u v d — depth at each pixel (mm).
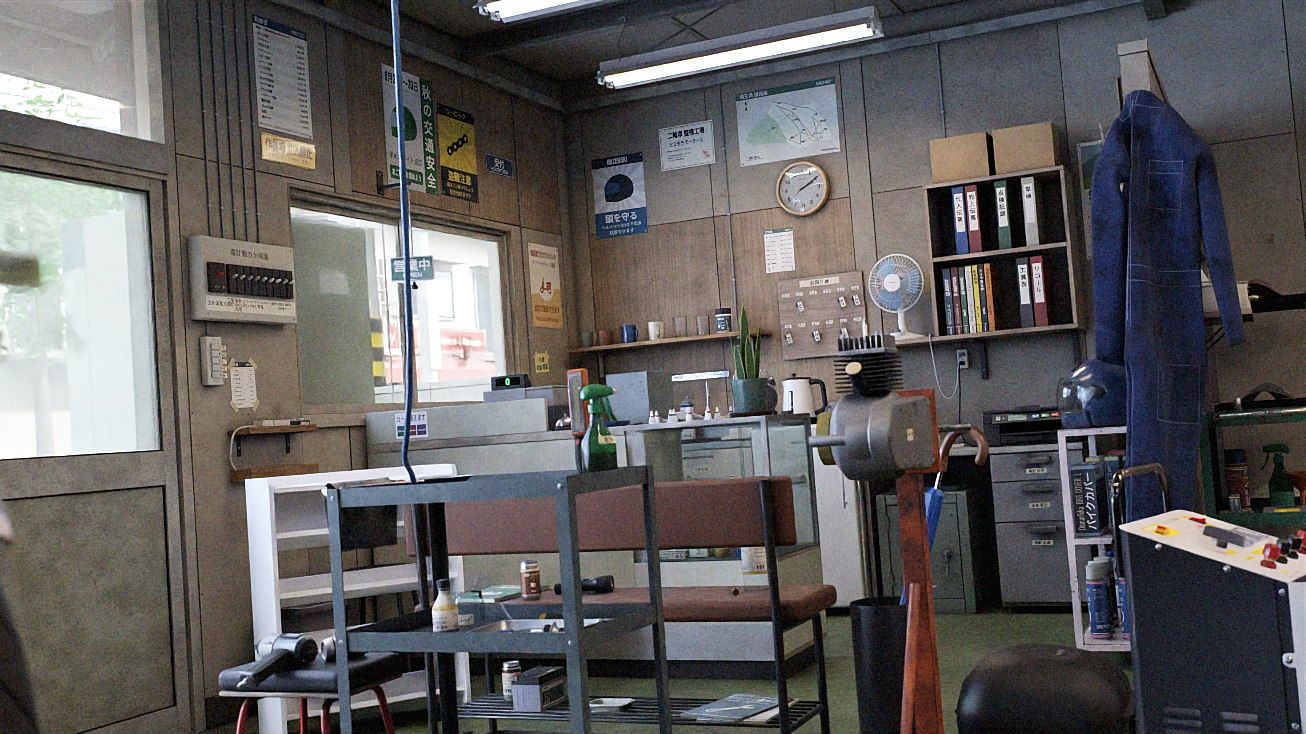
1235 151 5516
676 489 3245
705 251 6541
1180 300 3986
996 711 2874
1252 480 5468
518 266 6351
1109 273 4043
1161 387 3920
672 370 6607
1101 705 2805
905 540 2848
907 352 6098
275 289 4649
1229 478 4324
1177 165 3953
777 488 3133
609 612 2977
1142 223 3989
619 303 6741
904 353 6104
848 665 4588
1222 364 5524
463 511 3512
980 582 5637
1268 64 5467
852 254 6219
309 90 5034
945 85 6043
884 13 6117
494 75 6232
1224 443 5515
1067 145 5807
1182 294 3984
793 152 6350
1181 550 2307
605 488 2734
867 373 2620
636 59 5621
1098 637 4241
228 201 4584
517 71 6521
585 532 3358
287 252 4748
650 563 2938
